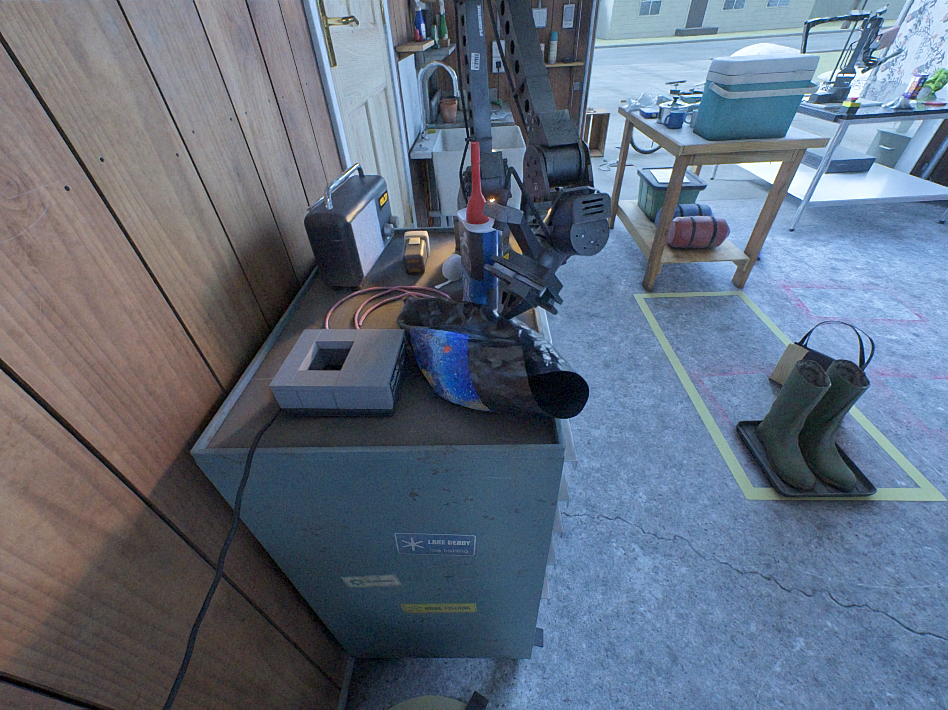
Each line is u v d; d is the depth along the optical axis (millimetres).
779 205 2214
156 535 476
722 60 1909
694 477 1533
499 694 1068
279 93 778
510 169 473
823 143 1975
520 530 603
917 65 3282
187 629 522
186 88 539
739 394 1850
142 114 469
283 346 670
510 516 578
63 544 375
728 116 1955
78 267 392
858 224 3172
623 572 1284
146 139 473
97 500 407
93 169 410
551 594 1244
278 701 737
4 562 332
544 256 560
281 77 788
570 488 1517
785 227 3192
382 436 515
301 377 515
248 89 679
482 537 619
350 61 1204
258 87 709
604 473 1560
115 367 427
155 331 478
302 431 527
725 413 1767
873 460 1563
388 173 1657
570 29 2845
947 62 3084
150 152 478
